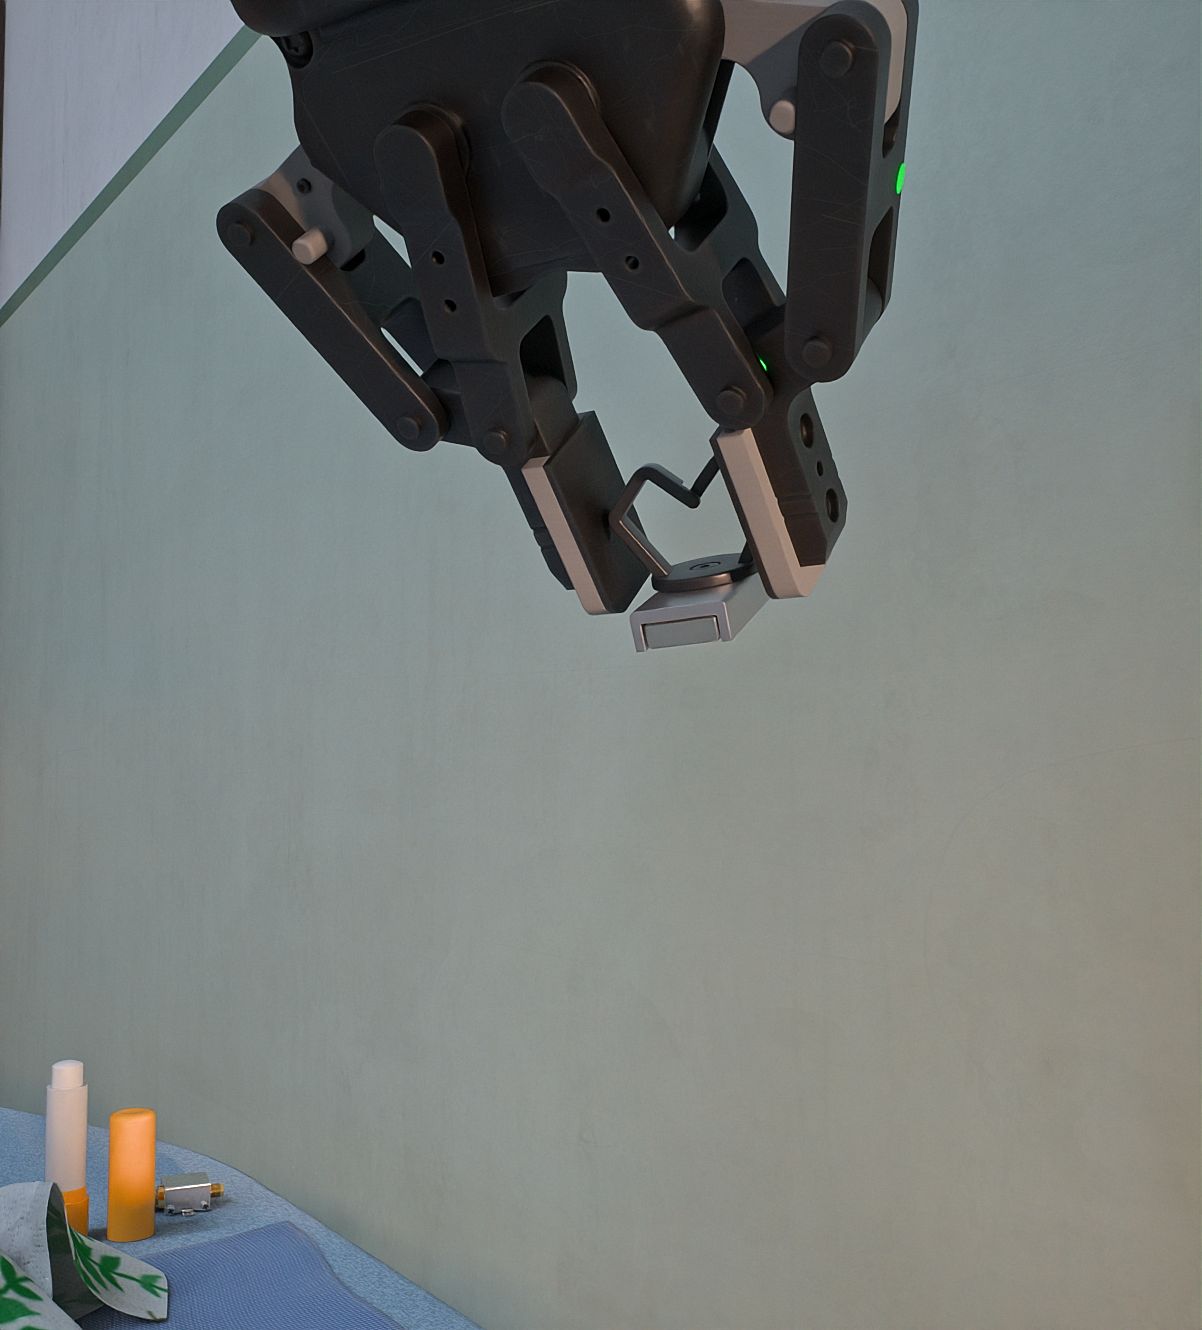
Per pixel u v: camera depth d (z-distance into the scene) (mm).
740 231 260
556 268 257
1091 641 364
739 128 489
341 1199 715
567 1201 550
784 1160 450
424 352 303
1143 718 351
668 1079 501
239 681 860
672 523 511
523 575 594
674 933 501
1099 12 369
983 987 388
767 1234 456
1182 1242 337
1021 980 378
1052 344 377
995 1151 383
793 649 456
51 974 1194
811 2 220
